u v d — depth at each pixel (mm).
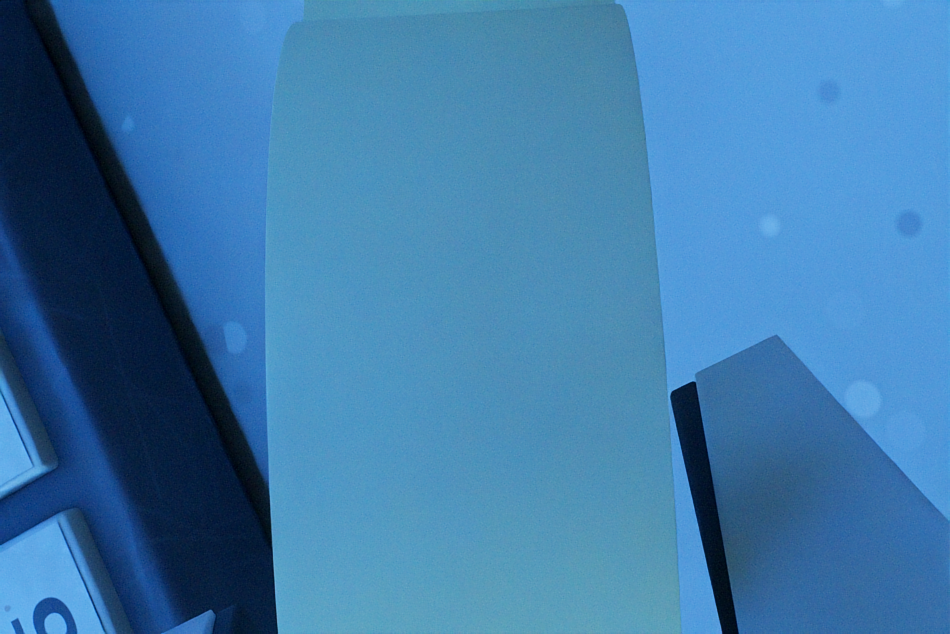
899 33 319
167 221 401
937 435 325
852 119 325
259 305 392
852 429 107
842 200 328
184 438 385
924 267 322
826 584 94
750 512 105
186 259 400
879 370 329
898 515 97
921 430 326
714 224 340
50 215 383
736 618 96
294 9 378
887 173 323
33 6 411
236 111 388
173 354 393
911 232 322
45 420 376
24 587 377
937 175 319
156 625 369
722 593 105
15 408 373
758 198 335
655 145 343
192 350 403
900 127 321
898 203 323
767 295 337
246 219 391
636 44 343
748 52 332
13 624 380
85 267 384
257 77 385
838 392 333
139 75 399
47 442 375
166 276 403
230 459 394
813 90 328
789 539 100
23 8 402
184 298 402
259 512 400
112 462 371
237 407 399
